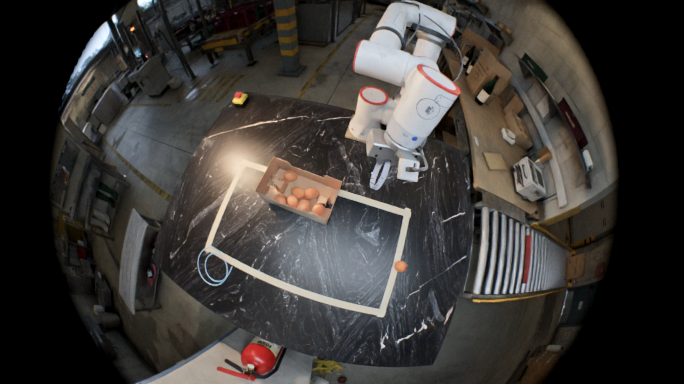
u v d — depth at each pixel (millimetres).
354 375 921
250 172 718
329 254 616
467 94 1017
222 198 669
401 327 513
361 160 761
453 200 714
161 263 526
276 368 419
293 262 598
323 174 728
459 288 565
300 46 2500
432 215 684
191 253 569
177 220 614
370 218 671
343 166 746
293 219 656
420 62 254
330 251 620
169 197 1402
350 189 710
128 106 2173
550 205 568
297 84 2031
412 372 904
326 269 595
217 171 713
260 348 465
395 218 674
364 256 618
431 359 439
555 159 519
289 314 525
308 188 659
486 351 867
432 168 768
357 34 2848
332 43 2576
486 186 715
